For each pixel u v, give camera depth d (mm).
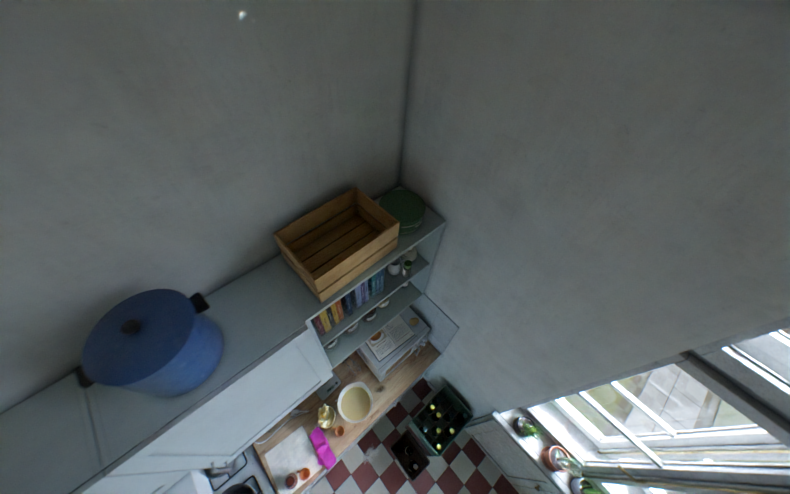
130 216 695
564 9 597
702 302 678
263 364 902
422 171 1223
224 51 614
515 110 784
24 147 510
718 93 498
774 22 423
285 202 995
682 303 713
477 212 1097
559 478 1719
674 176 600
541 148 783
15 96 468
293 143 869
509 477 2306
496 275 1202
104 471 724
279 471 1694
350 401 1861
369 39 820
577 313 979
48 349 766
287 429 1821
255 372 900
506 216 998
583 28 589
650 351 845
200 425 895
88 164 582
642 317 810
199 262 914
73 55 481
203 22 563
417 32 893
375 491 2350
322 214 1100
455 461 2489
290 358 1030
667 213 641
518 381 1507
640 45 540
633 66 562
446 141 1032
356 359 2095
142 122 597
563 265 923
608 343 945
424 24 860
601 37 575
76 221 629
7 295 630
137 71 544
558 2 598
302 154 916
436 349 2160
